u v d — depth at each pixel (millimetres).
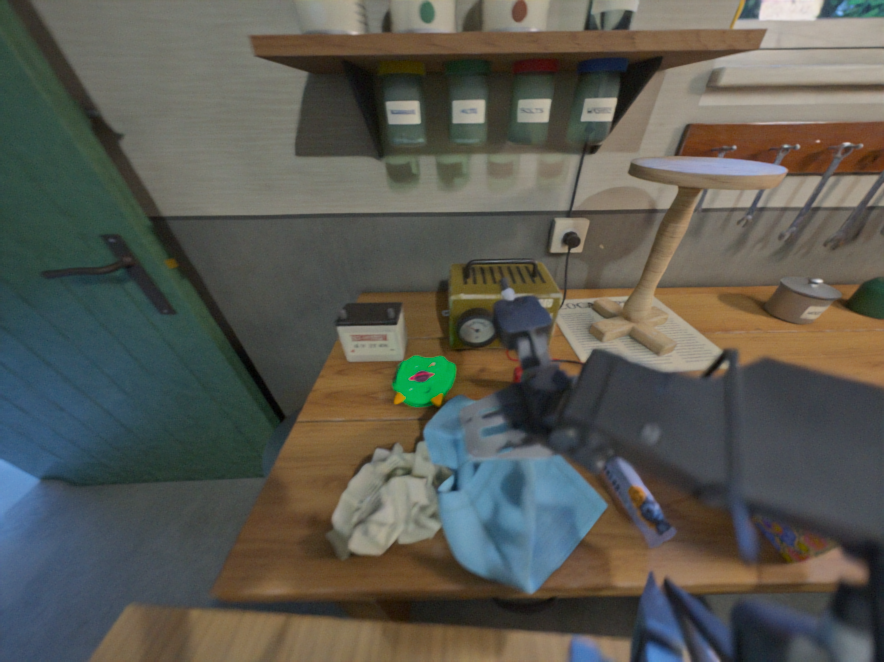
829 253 783
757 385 121
